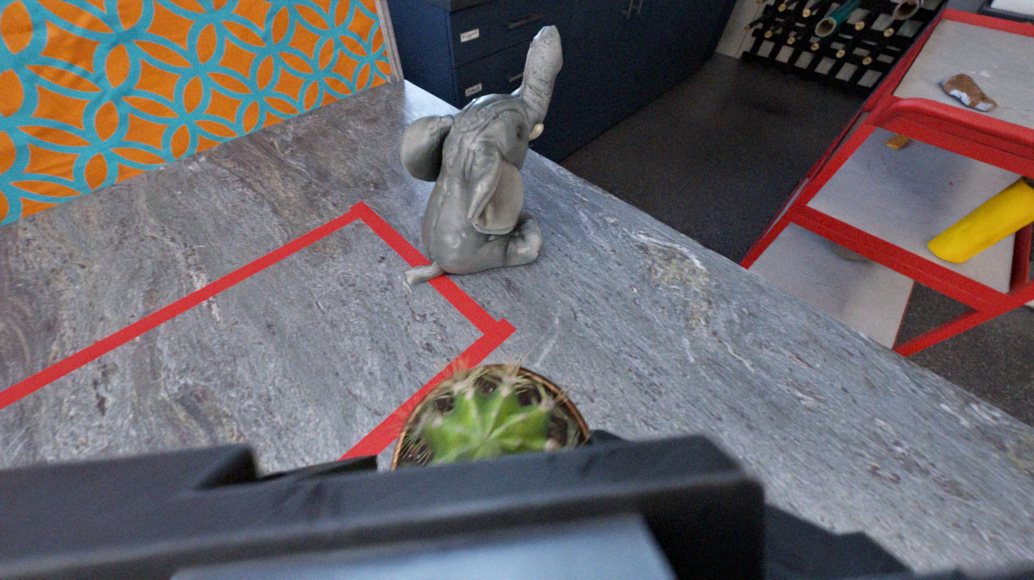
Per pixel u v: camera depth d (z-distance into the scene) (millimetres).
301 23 692
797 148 2281
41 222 568
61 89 529
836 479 362
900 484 360
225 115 688
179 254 531
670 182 2047
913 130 813
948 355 1404
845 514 344
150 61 577
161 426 383
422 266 488
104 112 573
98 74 546
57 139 553
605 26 1607
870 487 358
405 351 441
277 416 392
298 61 724
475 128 382
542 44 385
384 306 481
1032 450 382
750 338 460
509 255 490
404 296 491
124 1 524
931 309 1536
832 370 434
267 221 577
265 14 646
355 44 782
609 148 2248
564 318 474
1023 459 376
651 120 2465
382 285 502
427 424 72
